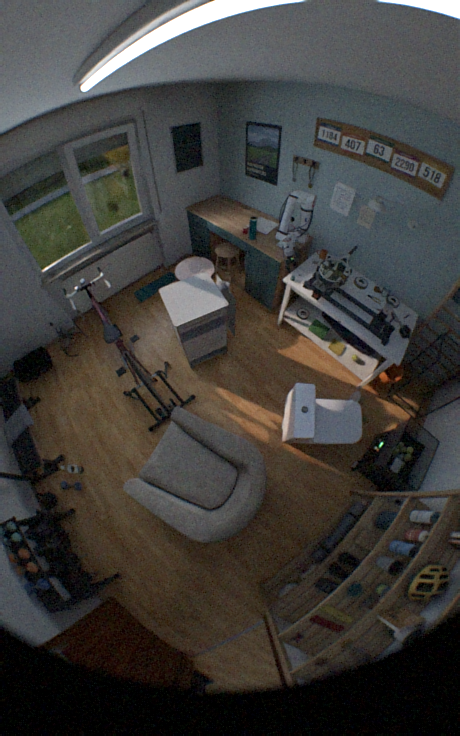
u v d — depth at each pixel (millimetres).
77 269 2420
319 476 1542
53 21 106
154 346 2530
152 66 672
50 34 139
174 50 467
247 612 679
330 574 666
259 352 2437
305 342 2483
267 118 1875
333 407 1590
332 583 598
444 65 152
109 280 2756
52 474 1498
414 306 1747
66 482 1450
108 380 2249
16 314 1973
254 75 1231
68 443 1749
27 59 185
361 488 1385
